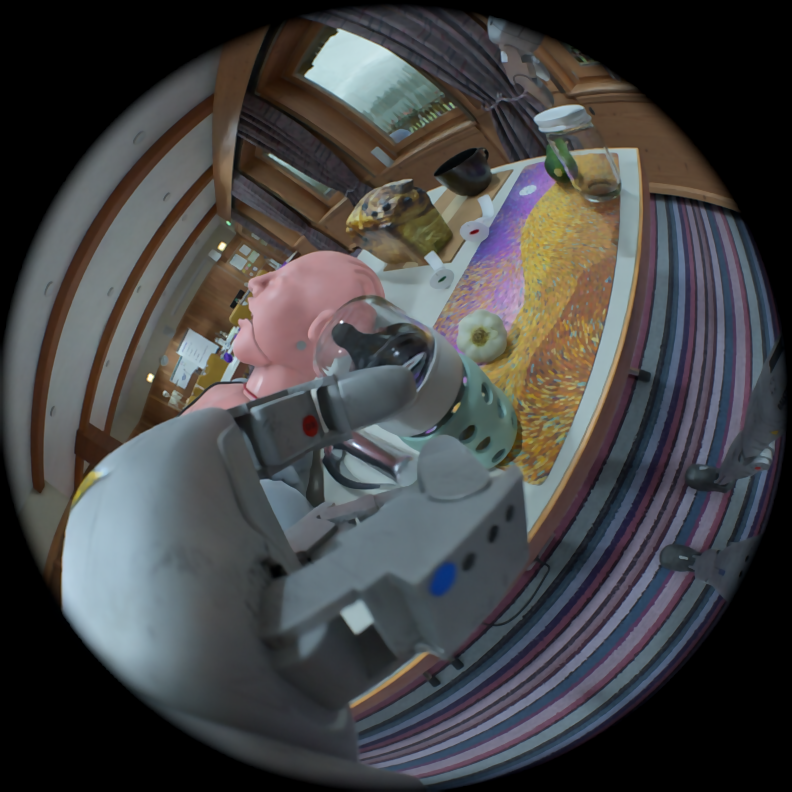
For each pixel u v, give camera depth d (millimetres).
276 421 86
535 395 212
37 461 945
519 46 54
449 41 405
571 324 210
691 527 382
